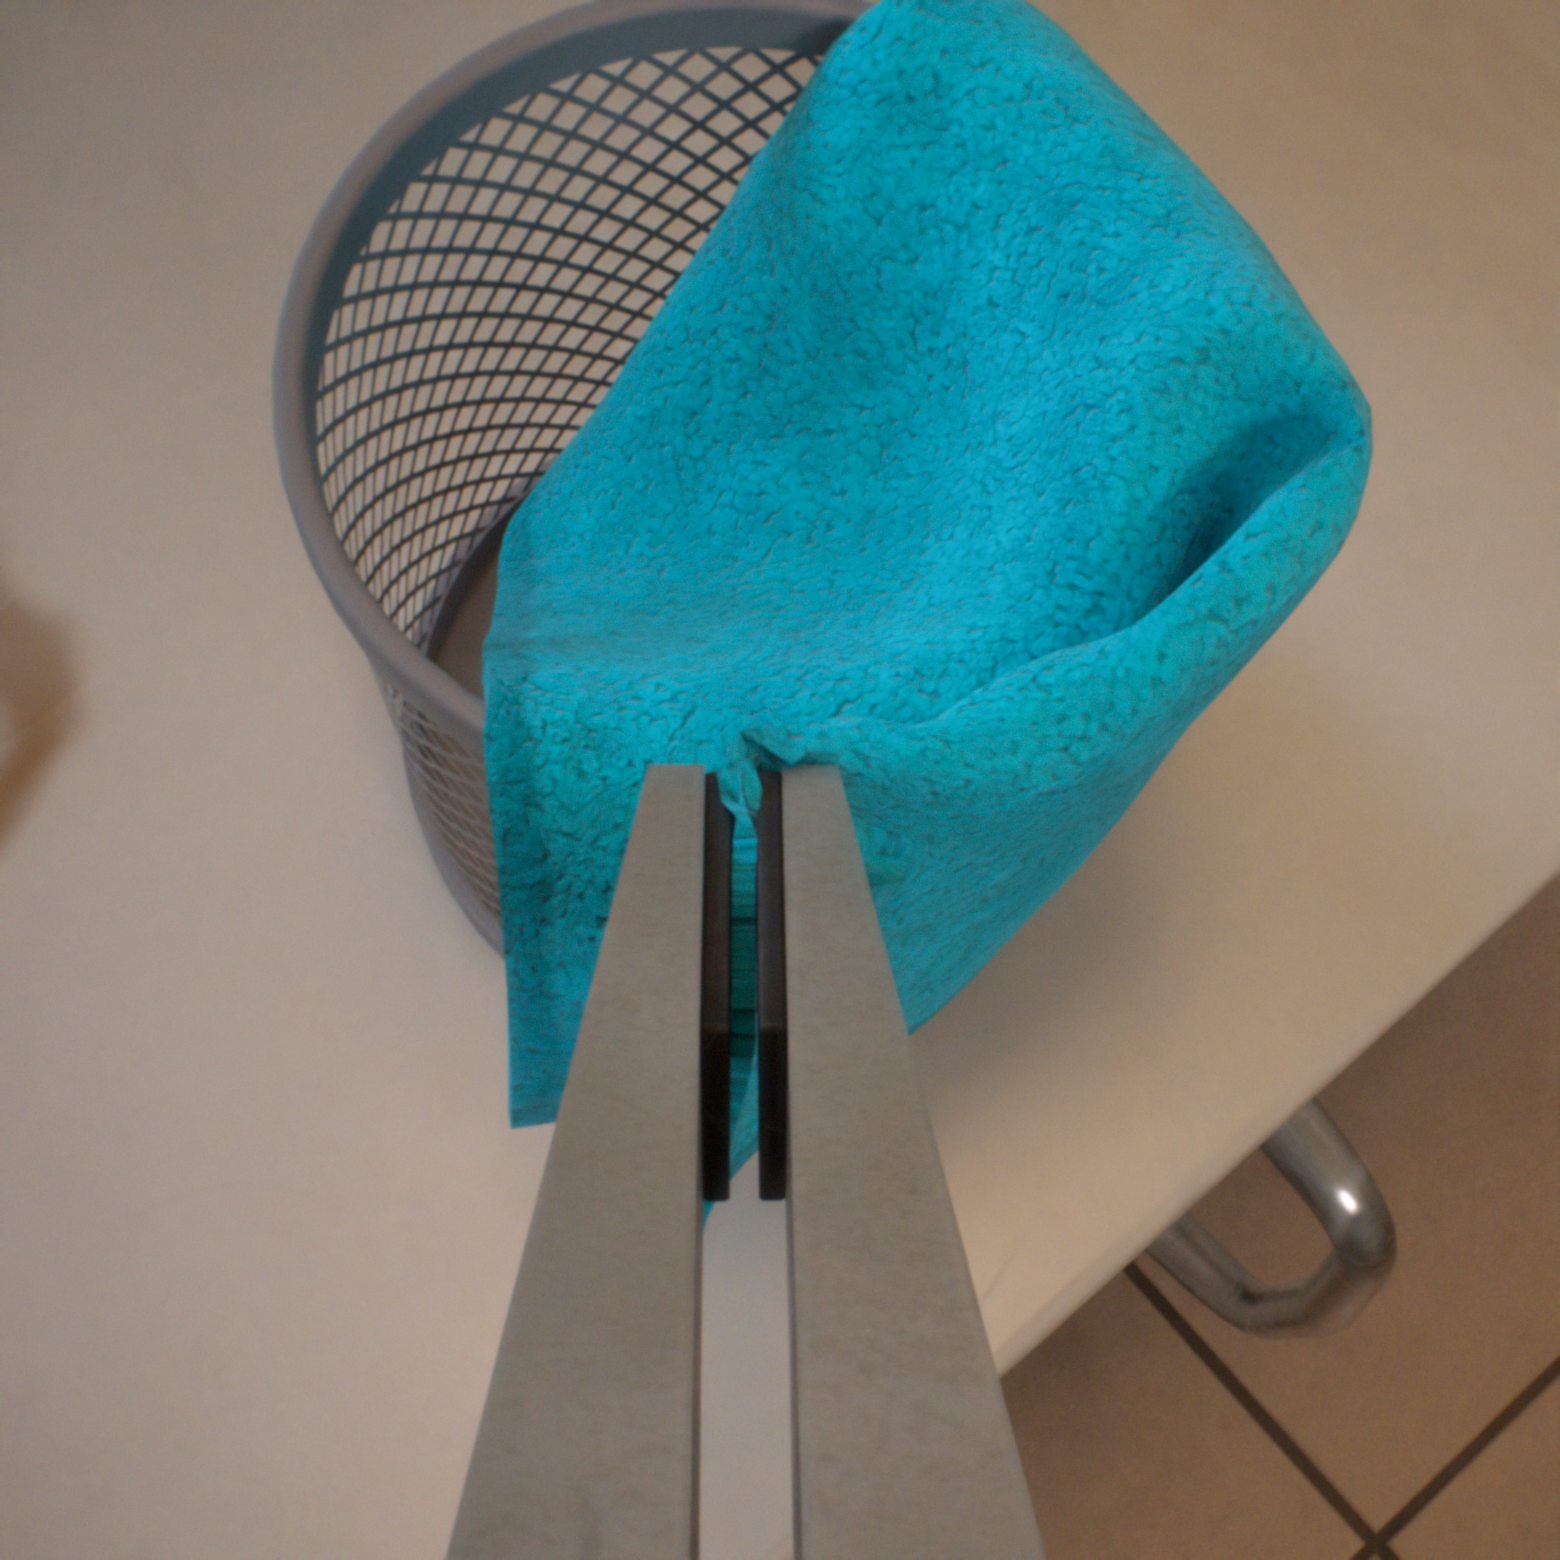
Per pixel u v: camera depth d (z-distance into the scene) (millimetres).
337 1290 291
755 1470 290
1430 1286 1075
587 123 339
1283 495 210
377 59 339
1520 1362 1070
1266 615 209
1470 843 321
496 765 207
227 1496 283
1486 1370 1067
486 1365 291
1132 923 314
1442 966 317
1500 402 340
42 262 325
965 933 237
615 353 329
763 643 223
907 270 233
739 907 195
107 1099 295
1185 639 205
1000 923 243
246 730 310
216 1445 285
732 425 244
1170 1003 311
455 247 252
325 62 338
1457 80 355
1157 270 215
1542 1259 1084
